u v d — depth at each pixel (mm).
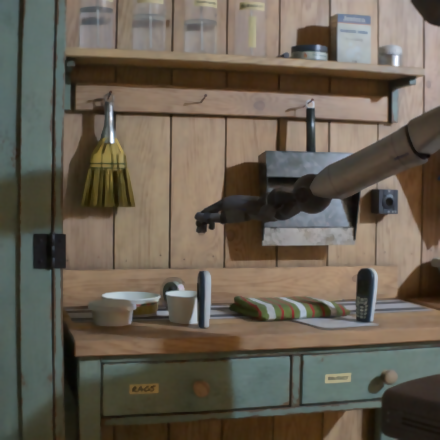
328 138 2156
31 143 1509
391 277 2192
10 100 1502
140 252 2031
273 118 2104
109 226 2007
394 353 1736
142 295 1946
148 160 2025
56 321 1537
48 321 1533
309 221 2073
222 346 1617
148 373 1597
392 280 2193
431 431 1238
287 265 2134
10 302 1520
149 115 2020
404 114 2203
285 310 1818
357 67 1997
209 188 2069
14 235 1516
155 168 2031
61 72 1517
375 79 2146
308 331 1688
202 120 2056
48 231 1526
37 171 1515
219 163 2073
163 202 2040
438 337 1745
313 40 2124
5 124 1502
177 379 1613
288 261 2134
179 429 2079
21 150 1505
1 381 1521
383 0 2171
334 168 1509
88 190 1937
